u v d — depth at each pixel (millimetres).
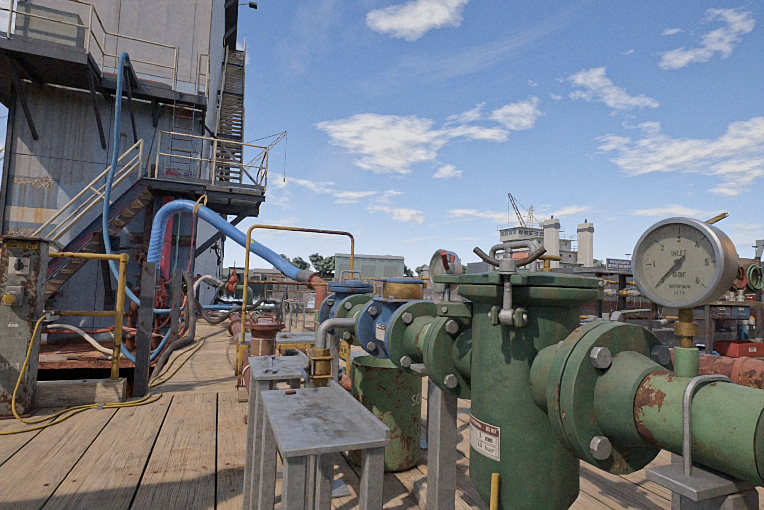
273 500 1140
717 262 426
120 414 2754
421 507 1711
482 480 662
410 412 2083
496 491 624
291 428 891
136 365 3252
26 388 2648
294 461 789
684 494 393
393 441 2033
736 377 984
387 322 1155
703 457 416
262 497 1130
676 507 1118
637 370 497
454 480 930
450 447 930
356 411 1022
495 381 655
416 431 2116
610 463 516
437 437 923
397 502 1766
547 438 623
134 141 10299
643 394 473
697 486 392
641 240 505
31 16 8279
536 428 624
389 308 1158
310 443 812
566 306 640
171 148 9848
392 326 1032
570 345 536
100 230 8727
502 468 636
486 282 650
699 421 414
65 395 2882
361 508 854
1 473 1893
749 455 374
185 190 10267
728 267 425
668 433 442
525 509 623
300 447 791
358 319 1275
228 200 10772
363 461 860
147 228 10233
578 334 545
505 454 636
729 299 5149
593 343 515
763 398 387
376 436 862
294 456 780
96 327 9991
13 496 1705
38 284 2716
